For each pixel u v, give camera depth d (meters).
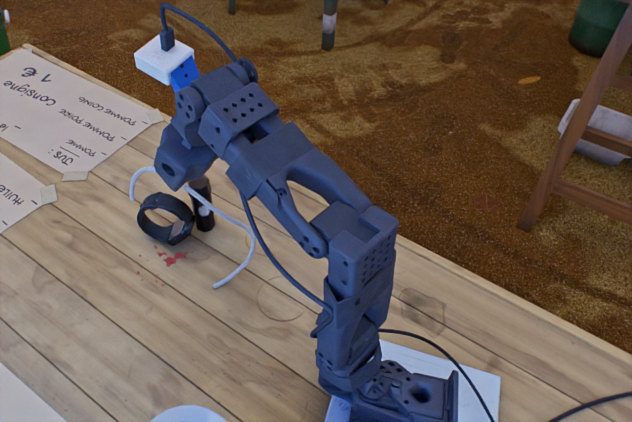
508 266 1.586
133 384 0.552
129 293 0.627
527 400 0.542
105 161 0.782
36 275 0.644
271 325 0.599
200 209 0.656
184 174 0.440
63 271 0.648
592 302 1.503
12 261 0.658
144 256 0.664
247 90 0.383
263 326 0.598
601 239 1.658
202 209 0.657
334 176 0.382
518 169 1.871
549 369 0.565
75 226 0.697
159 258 0.662
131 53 2.368
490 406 0.522
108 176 0.760
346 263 0.343
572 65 2.318
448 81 2.233
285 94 2.165
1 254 0.665
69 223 0.700
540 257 1.609
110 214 0.711
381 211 0.362
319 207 0.722
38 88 0.903
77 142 0.809
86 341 0.585
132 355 0.574
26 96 0.887
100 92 0.896
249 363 0.568
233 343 0.584
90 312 0.610
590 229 1.685
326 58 2.348
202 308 0.616
